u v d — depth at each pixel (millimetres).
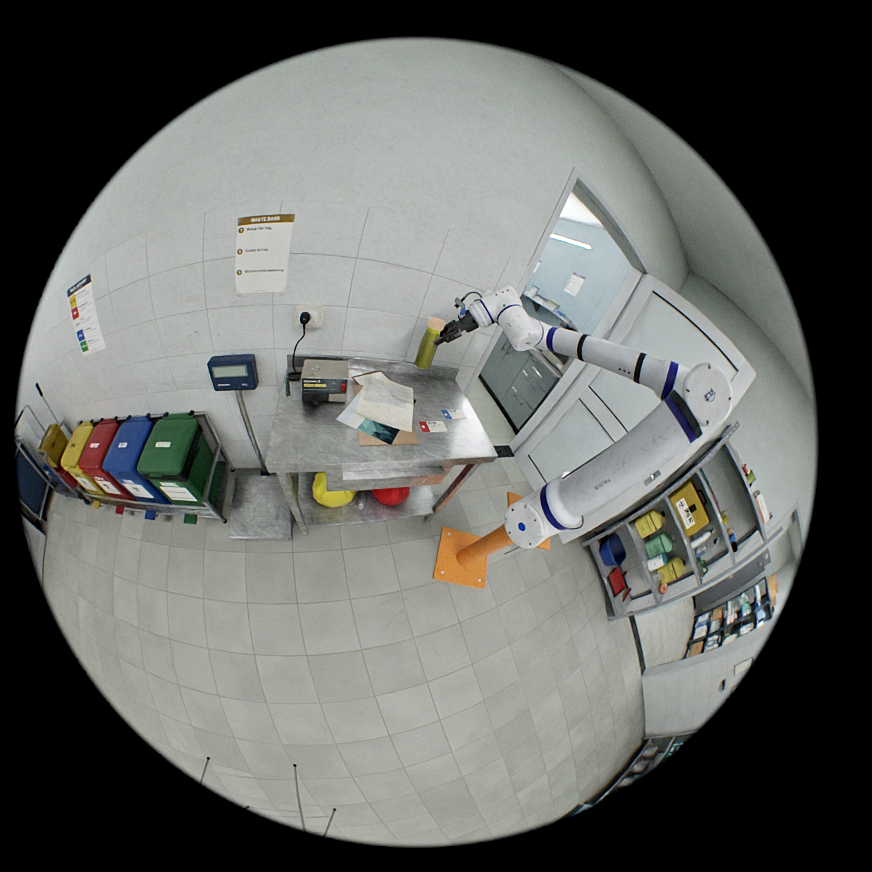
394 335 924
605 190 358
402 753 427
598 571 1549
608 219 515
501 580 1339
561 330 587
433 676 834
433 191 469
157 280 322
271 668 623
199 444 849
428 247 645
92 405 374
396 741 490
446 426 908
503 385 2566
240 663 562
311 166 301
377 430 780
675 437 255
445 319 914
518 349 639
